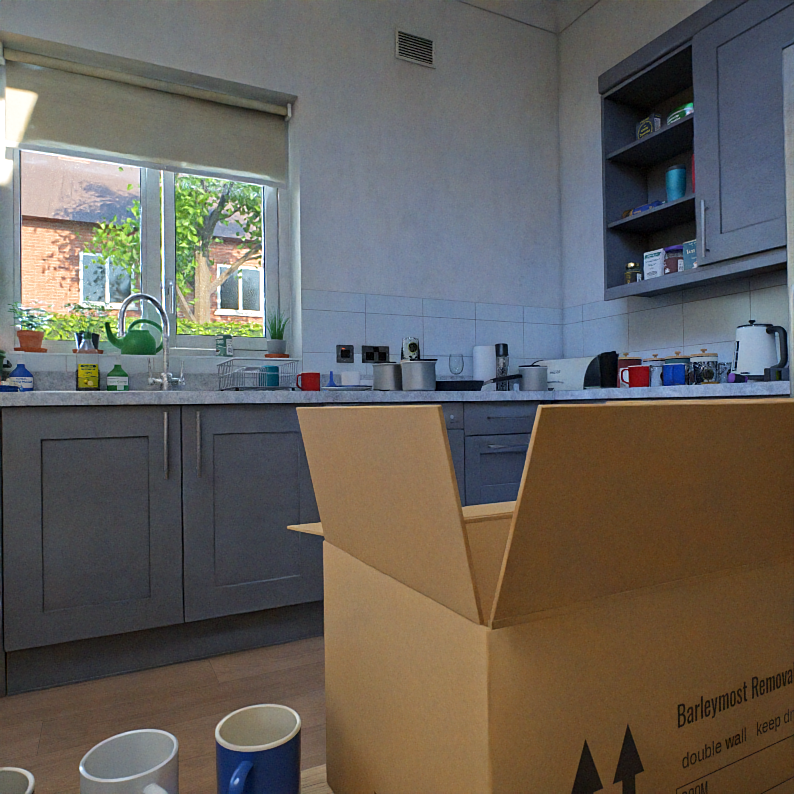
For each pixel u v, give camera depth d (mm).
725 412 419
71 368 2345
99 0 2414
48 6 2333
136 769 576
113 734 1573
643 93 2733
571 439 359
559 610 408
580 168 3337
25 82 2389
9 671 1791
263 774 548
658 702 452
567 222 3434
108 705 1728
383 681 516
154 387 2468
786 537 519
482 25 3252
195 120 2681
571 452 363
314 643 2164
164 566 1941
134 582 1907
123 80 2521
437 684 436
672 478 417
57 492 1815
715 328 2608
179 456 1966
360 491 519
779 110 2041
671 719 459
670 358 2644
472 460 2480
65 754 1483
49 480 1806
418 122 3065
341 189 2871
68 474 1829
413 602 467
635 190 2857
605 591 426
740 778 497
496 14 3295
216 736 567
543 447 351
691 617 471
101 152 2507
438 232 3109
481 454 2510
